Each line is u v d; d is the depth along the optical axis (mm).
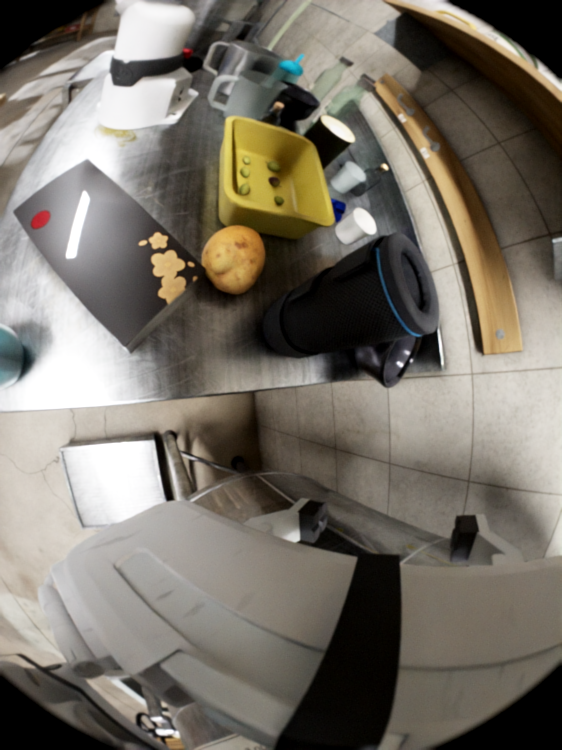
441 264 366
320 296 203
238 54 194
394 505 494
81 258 175
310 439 807
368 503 572
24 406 179
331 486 714
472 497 324
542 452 215
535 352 232
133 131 229
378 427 546
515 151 151
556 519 160
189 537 78
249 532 83
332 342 214
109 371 231
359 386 597
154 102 196
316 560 64
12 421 671
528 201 179
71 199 163
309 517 108
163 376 259
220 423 1142
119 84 131
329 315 195
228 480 401
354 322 176
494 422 301
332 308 190
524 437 248
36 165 157
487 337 296
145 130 239
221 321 294
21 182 149
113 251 191
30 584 518
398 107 298
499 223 243
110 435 905
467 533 67
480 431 325
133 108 189
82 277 177
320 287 208
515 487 250
